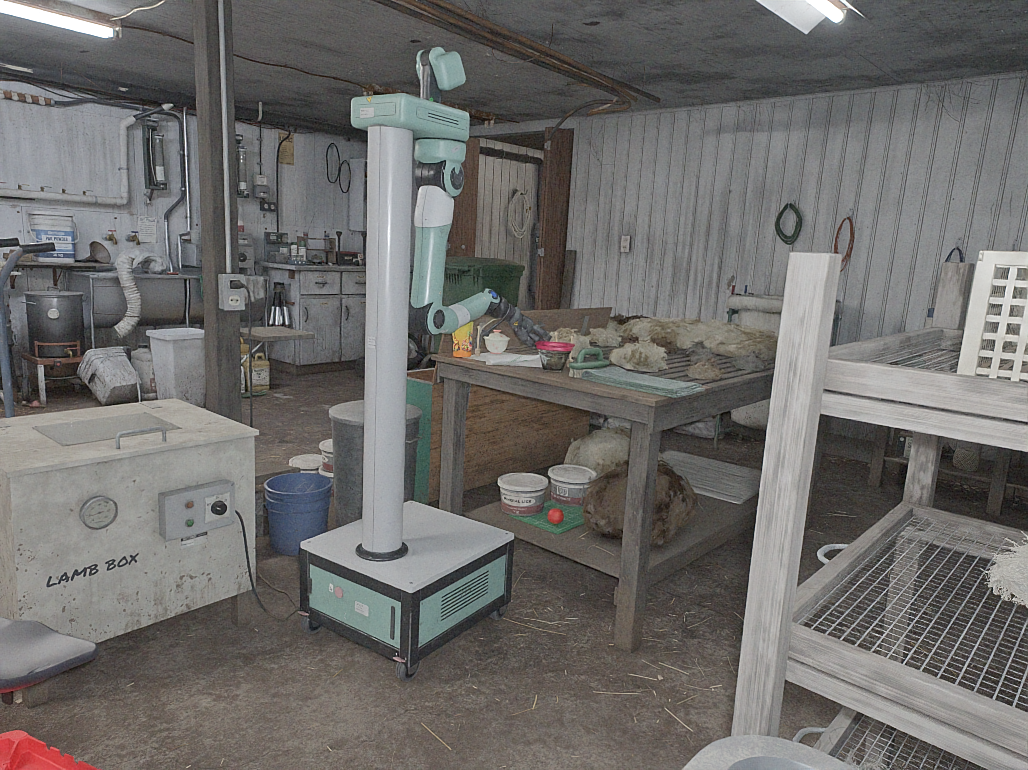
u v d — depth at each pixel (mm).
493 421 3584
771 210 4842
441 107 1979
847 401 754
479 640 2298
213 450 2126
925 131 4223
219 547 2193
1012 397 665
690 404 2259
